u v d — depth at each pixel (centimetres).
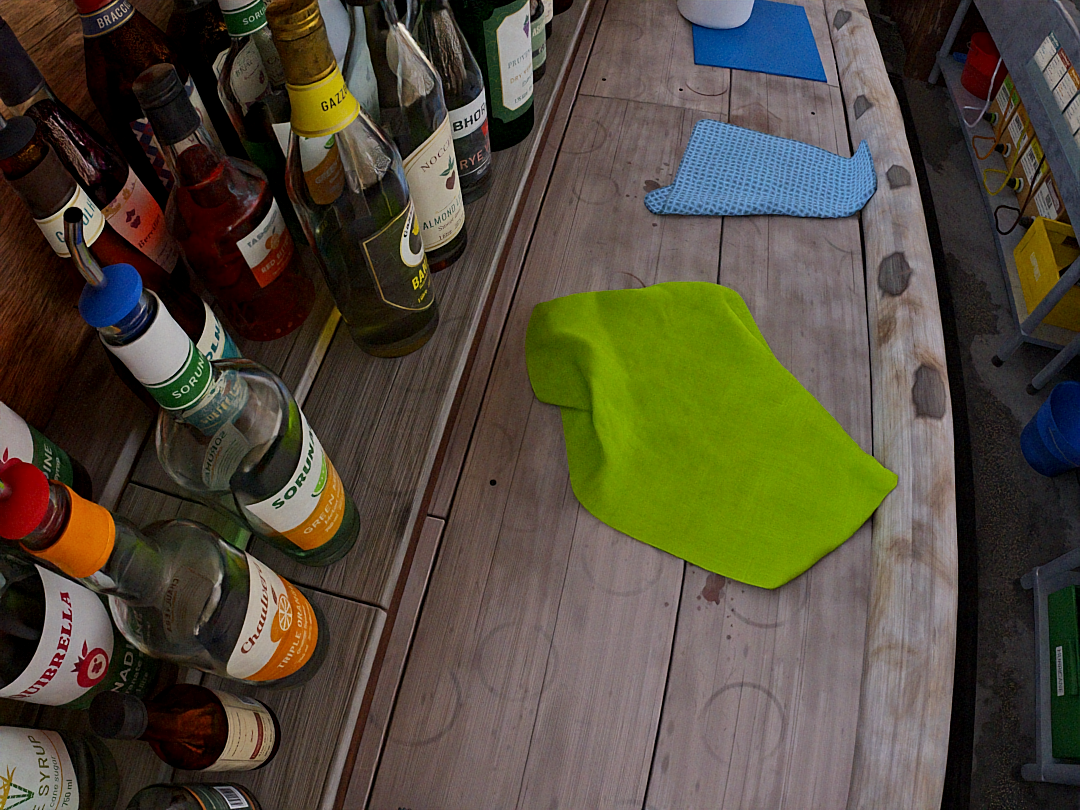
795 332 66.3
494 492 59.3
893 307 61.7
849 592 53.2
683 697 50.0
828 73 89.4
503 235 66.1
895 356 59.0
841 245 72.0
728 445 59.8
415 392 57.2
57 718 41.1
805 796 45.3
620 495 58.3
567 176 78.5
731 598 53.7
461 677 51.5
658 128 82.6
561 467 60.2
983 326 177.6
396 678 51.6
